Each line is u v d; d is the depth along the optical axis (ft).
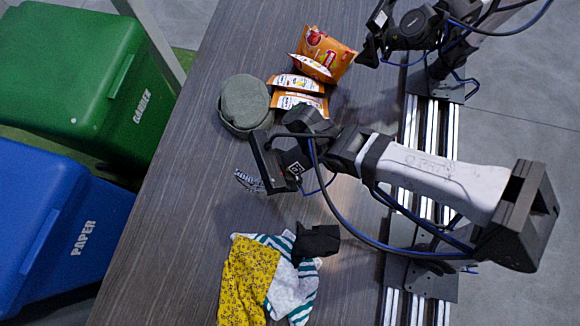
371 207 2.416
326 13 3.110
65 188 2.362
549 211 0.952
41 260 2.333
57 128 2.460
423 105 2.748
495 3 1.692
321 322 2.126
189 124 2.647
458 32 1.787
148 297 2.165
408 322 2.097
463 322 4.519
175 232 2.327
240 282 2.138
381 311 2.131
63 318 2.969
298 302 2.040
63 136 2.602
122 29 2.773
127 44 2.779
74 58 2.617
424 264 2.015
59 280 2.703
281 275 2.109
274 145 2.590
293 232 2.340
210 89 2.774
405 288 2.071
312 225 2.360
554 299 4.641
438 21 1.723
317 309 2.155
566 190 5.262
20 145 2.407
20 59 2.608
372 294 2.194
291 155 1.625
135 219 2.356
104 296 2.162
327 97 2.761
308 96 2.574
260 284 2.088
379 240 2.328
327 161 1.405
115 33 2.746
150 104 3.577
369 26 1.880
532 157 5.471
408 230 2.240
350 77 2.840
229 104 2.415
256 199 2.425
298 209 2.402
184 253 2.274
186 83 2.793
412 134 2.535
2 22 2.859
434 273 1.906
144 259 2.255
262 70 2.853
